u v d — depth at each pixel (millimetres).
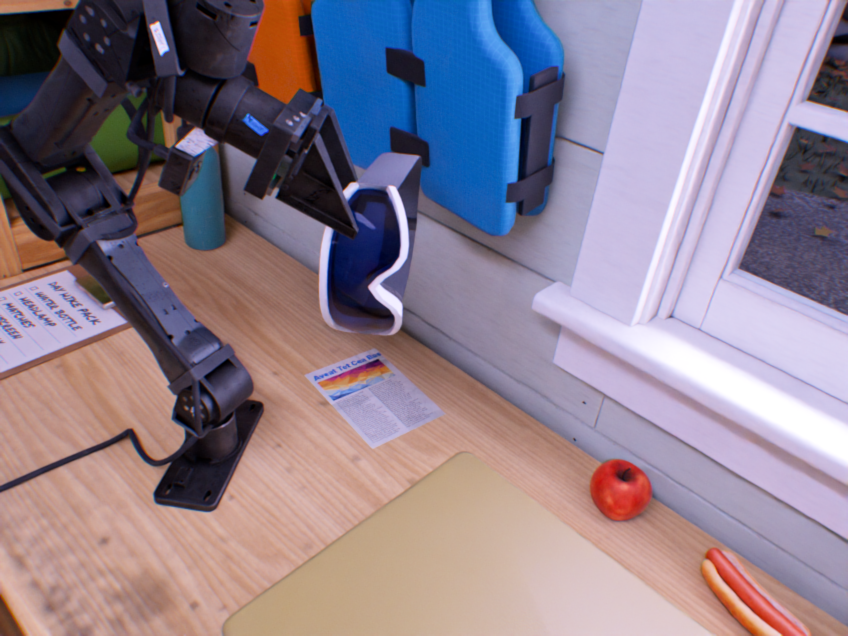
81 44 608
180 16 541
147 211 1295
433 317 1108
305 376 1021
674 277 813
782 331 765
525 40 735
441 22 720
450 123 787
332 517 819
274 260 1281
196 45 545
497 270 971
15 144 719
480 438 950
